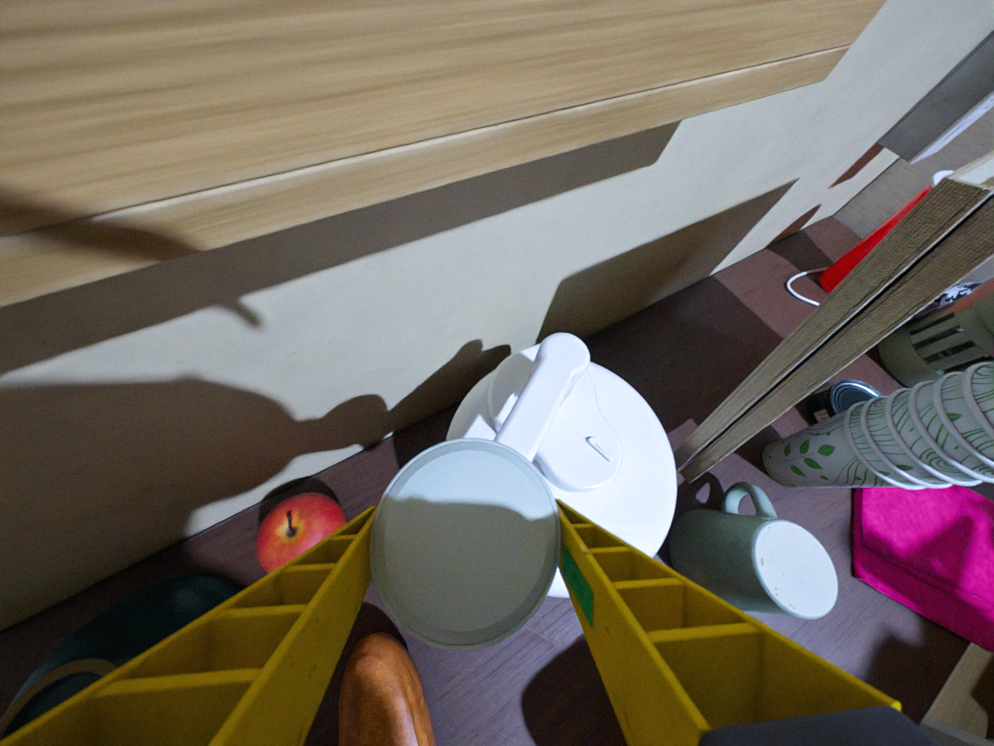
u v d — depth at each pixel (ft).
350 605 0.274
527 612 0.305
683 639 0.189
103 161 0.170
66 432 0.478
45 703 0.649
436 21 0.193
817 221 2.003
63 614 0.868
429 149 0.252
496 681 0.894
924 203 0.372
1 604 0.753
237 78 0.170
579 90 0.278
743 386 0.670
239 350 0.520
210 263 0.393
